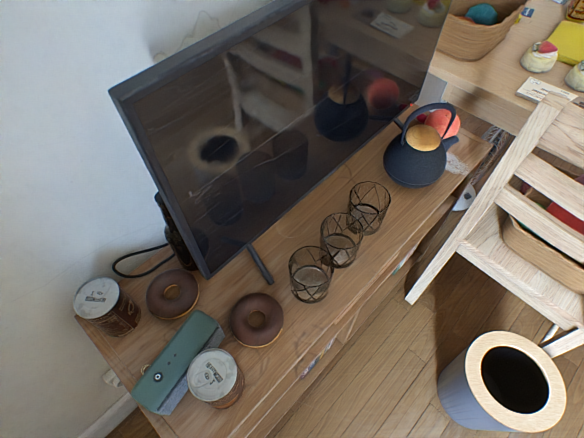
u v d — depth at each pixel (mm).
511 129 1042
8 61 423
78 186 586
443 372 1229
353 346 1331
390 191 887
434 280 1465
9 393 756
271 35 448
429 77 1478
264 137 564
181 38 565
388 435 1179
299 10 458
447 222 1613
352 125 774
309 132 657
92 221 648
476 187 1715
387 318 1385
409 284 1458
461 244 1058
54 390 864
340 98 667
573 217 919
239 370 611
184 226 549
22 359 725
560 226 772
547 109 628
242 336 669
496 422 947
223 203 588
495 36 981
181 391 620
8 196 514
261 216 713
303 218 849
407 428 1189
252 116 513
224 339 701
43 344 743
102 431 1151
